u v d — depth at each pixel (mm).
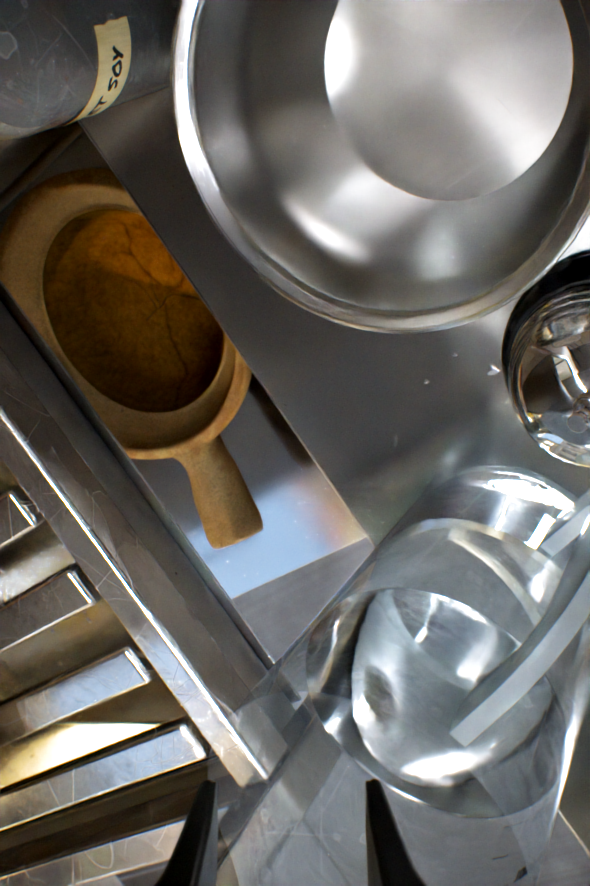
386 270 415
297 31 414
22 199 820
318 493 909
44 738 707
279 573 967
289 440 900
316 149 431
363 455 502
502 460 470
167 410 874
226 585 1003
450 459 482
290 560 955
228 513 846
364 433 496
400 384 477
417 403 477
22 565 645
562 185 382
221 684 526
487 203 417
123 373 912
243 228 401
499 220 406
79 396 572
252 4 396
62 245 864
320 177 430
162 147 481
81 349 907
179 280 871
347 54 422
